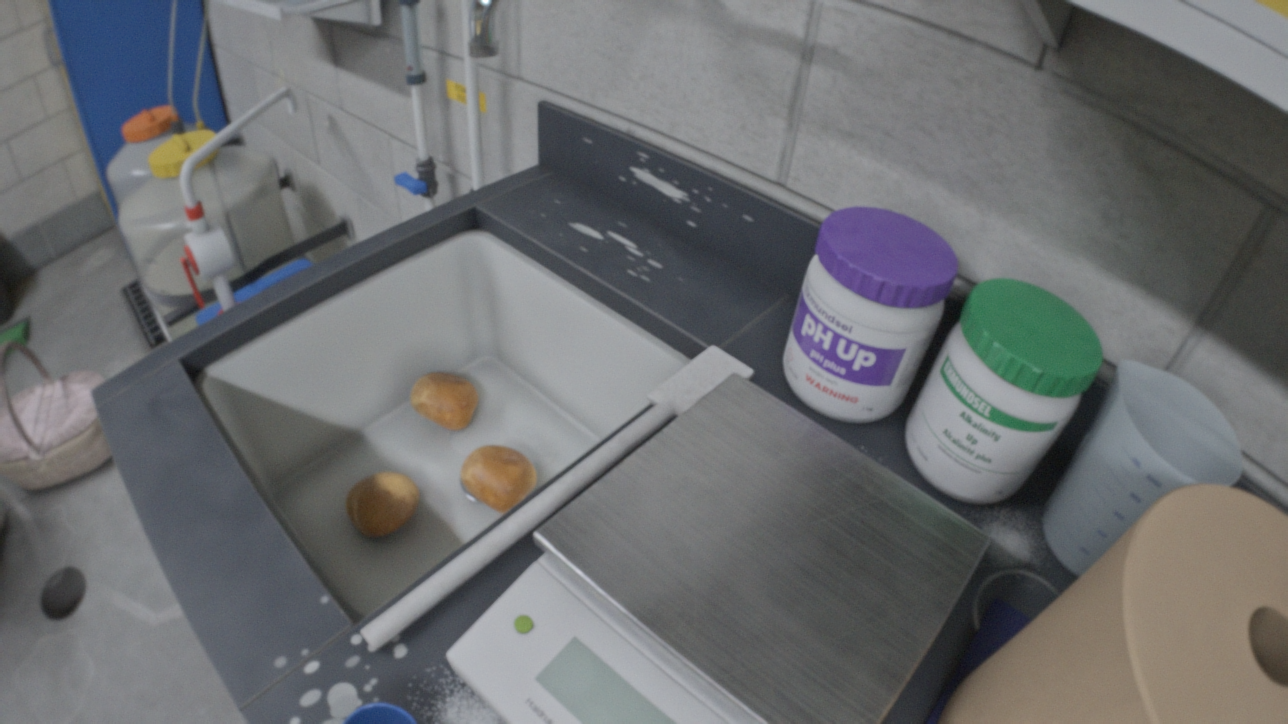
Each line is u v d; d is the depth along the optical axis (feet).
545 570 1.258
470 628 1.313
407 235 2.321
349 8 2.771
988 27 1.364
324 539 2.233
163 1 4.638
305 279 2.102
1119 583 0.740
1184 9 0.564
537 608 1.217
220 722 3.460
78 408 4.485
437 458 2.553
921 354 1.672
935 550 1.277
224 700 3.575
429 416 2.548
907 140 1.690
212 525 1.398
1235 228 1.166
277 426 2.228
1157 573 0.732
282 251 4.418
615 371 2.359
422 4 2.790
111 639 3.674
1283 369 1.202
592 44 2.261
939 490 1.673
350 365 2.380
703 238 2.363
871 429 1.813
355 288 2.231
